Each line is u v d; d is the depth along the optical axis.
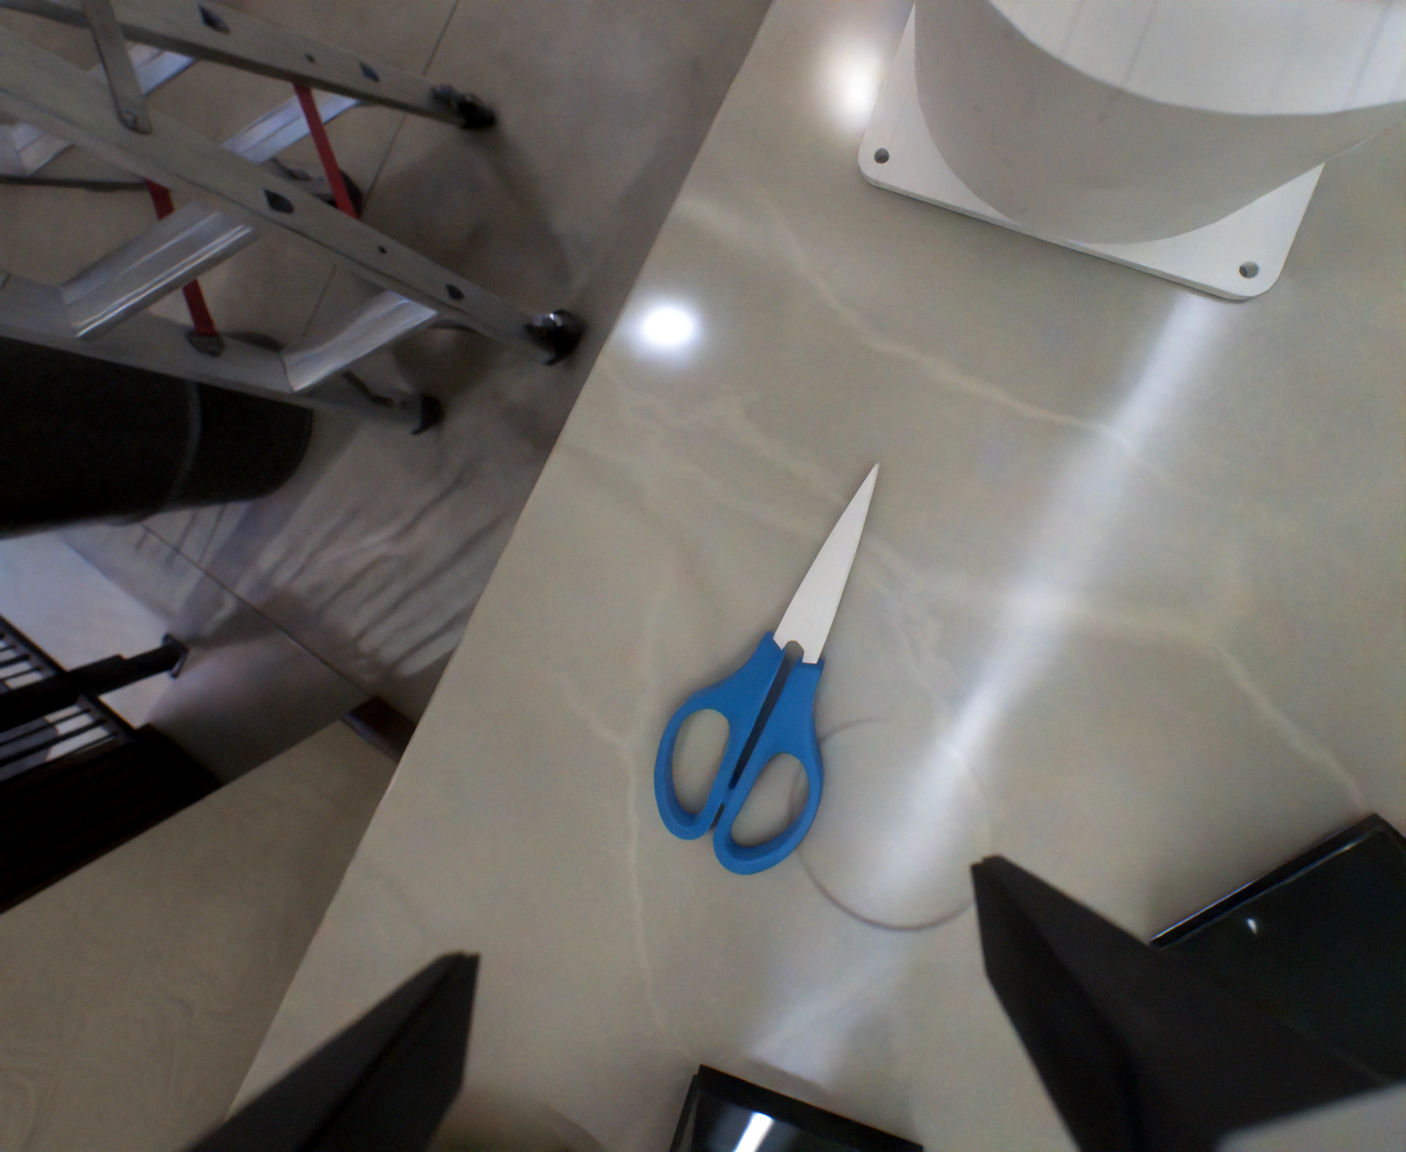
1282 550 0.144
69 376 0.944
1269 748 0.142
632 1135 0.167
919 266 0.162
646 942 0.169
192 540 1.352
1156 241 0.146
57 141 0.752
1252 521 0.145
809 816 0.155
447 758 0.183
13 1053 0.651
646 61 1.190
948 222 0.161
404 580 1.247
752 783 0.159
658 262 0.176
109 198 1.436
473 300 0.969
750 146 0.172
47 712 1.144
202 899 0.838
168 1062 0.695
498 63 1.253
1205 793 0.145
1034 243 0.157
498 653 0.181
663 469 0.173
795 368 0.167
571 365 1.195
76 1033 0.683
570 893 0.174
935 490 0.159
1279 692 0.143
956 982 0.153
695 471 0.171
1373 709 0.139
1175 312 0.150
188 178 0.616
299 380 0.962
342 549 1.278
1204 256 0.144
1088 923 0.056
